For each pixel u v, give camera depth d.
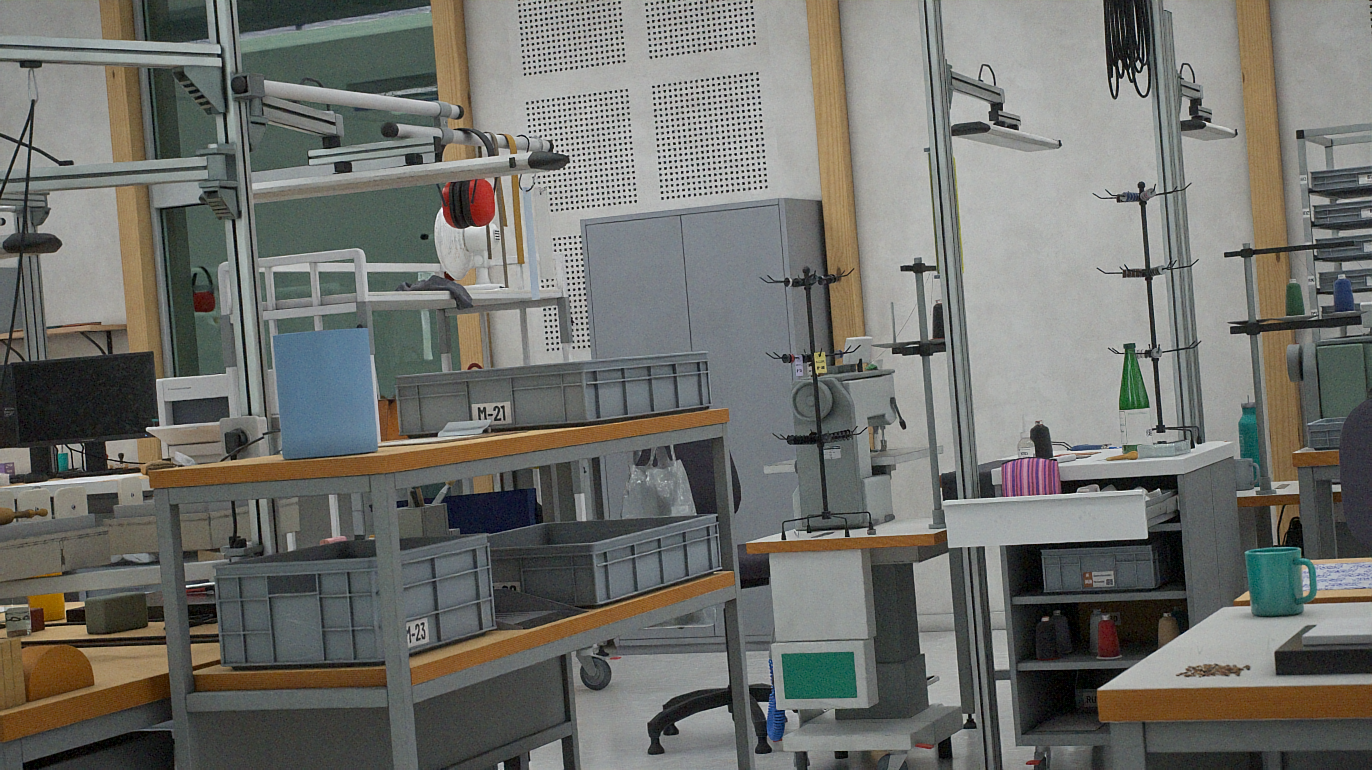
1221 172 9.576
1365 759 3.754
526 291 8.870
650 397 4.746
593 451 4.450
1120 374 9.764
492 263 9.250
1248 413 7.600
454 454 3.963
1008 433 9.953
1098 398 9.803
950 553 7.545
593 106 10.610
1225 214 9.577
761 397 9.866
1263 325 7.267
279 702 3.857
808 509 6.985
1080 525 5.956
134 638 4.592
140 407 8.859
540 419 4.516
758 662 9.569
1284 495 7.219
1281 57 9.469
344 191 4.940
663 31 10.467
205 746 3.987
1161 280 9.685
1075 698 6.823
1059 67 9.807
